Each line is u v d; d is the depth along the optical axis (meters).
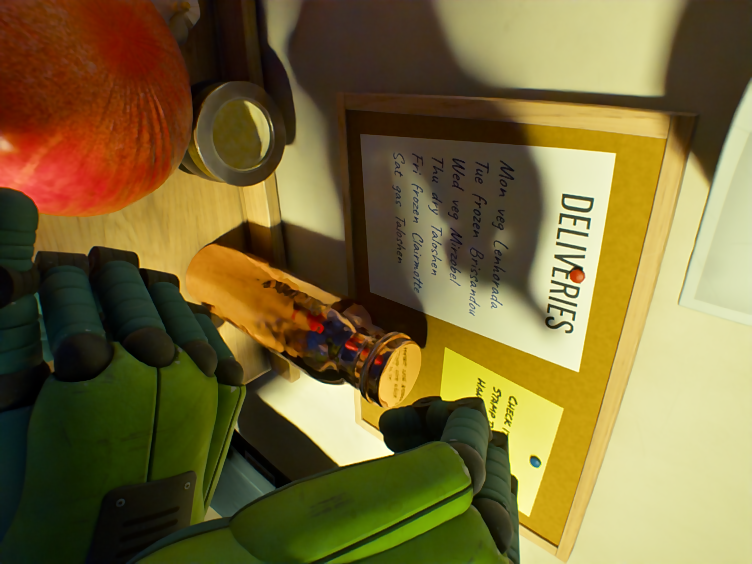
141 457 0.141
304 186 0.440
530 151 0.258
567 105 0.233
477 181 0.288
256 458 0.653
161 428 0.145
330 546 0.097
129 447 0.137
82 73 0.217
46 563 0.130
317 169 0.417
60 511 0.129
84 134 0.222
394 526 0.104
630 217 0.234
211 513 1.020
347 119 0.348
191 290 0.463
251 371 0.574
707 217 0.114
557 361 0.294
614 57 0.224
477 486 0.119
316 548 0.096
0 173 0.215
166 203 0.430
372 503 0.104
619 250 0.243
